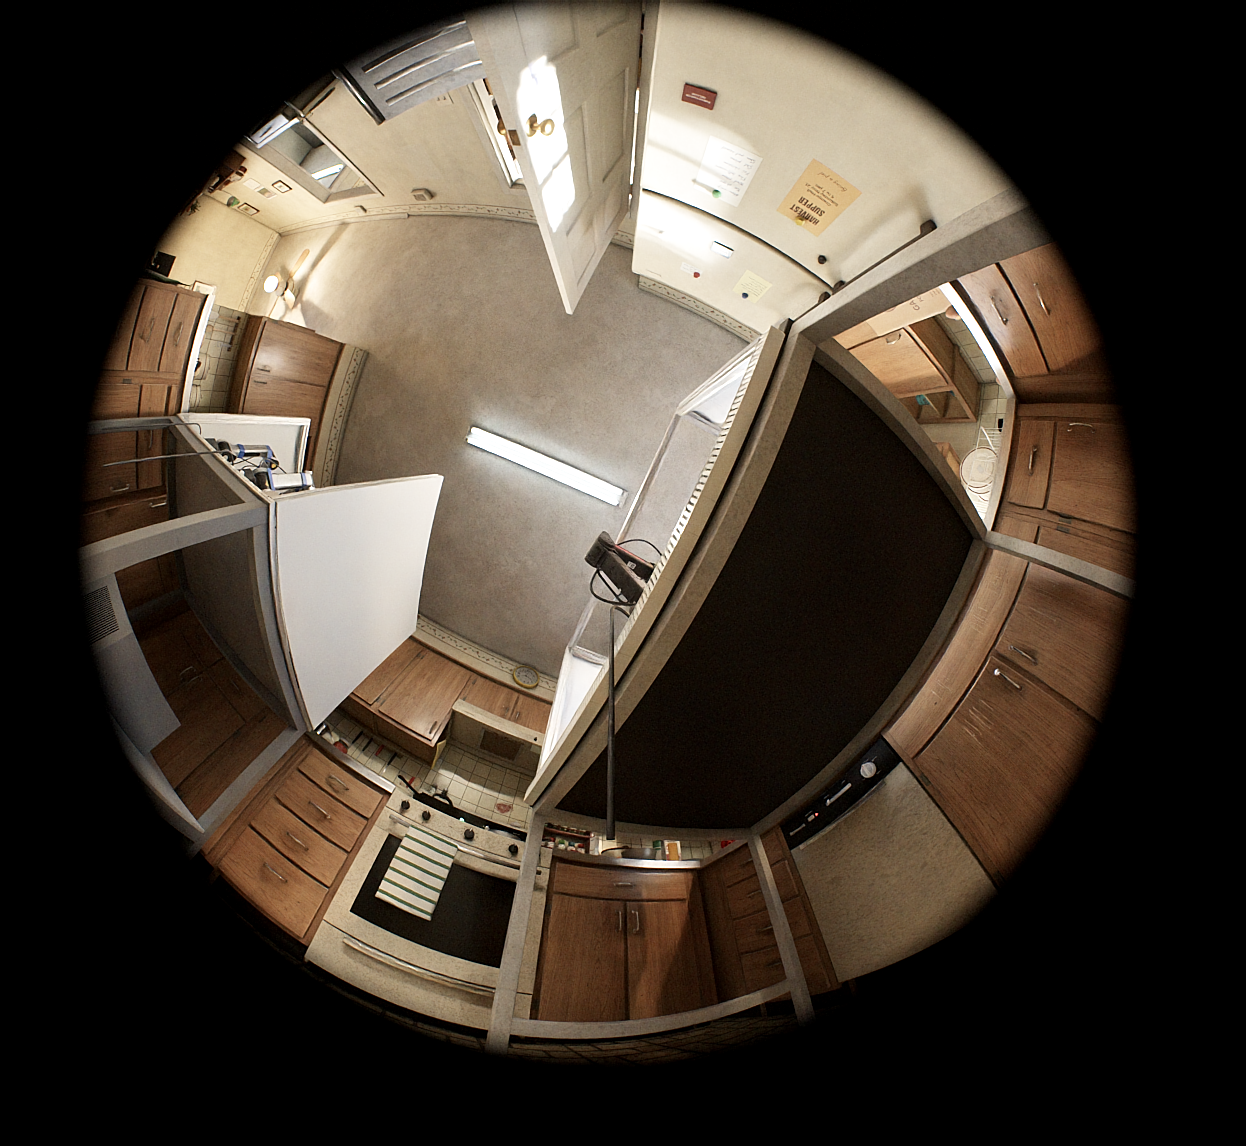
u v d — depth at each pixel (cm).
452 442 194.2
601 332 176.3
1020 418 33.8
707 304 154.0
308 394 136.6
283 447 102.1
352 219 131.0
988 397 70.1
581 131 41.2
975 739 28.2
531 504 204.1
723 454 42.2
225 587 45.9
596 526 207.1
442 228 149.1
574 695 128.2
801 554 47.0
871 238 33.2
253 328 73.5
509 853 73.9
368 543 82.5
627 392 186.1
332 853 36.3
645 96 37.4
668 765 60.1
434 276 161.7
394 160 70.5
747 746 58.9
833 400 40.6
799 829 64.5
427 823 70.5
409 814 69.9
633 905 63.9
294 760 57.3
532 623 225.6
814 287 63.4
